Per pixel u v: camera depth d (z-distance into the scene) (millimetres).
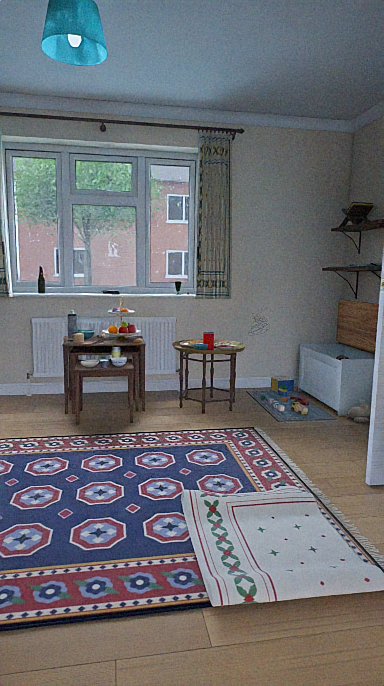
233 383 3679
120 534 1800
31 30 2551
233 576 1489
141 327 3893
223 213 3795
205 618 1381
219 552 1675
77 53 2238
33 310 3783
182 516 1940
